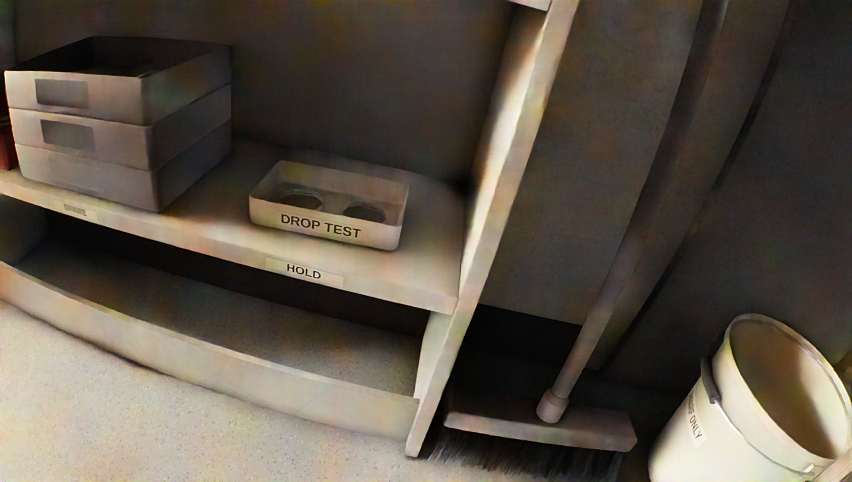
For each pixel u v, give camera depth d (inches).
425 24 17.43
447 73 18.64
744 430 15.69
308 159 20.60
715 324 24.72
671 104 18.20
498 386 26.54
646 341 26.11
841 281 21.46
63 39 18.15
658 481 21.30
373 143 21.03
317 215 15.01
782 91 15.87
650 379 28.29
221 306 26.78
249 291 28.06
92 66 16.84
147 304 25.14
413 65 18.57
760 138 17.49
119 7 17.24
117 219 14.27
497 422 19.28
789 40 14.35
